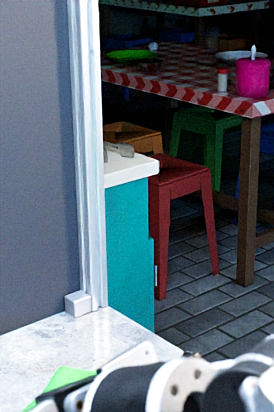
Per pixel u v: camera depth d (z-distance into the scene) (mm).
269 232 2976
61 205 1083
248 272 2938
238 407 340
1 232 1030
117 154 1629
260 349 355
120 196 1552
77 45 1002
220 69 2779
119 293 1626
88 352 1034
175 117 3725
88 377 490
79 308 1120
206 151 4000
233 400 341
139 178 1568
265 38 8128
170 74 3122
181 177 2814
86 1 989
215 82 2966
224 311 2787
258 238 2941
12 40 962
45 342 1059
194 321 2718
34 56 989
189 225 3551
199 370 392
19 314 1088
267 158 4493
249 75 2688
